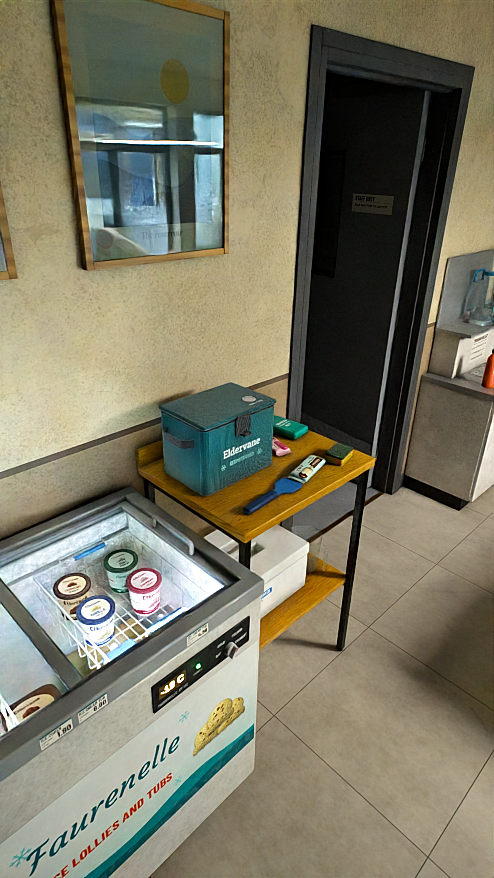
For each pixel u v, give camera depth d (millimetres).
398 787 1749
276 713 1966
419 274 2707
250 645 1425
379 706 2001
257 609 1388
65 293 1400
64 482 1593
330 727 1923
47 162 1266
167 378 1736
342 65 1834
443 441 3062
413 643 2266
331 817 1665
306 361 3447
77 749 1077
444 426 3029
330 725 1930
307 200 1899
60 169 1291
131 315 1562
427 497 3264
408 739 1892
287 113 1721
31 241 1298
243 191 1700
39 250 1318
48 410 1478
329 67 1821
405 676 2120
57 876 1169
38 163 1253
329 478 1697
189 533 1522
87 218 1352
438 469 3141
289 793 1723
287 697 2025
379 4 1846
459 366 2990
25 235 1284
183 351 1746
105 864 1284
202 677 1312
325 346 3281
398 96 2502
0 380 1358
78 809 1142
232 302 1825
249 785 1742
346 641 2266
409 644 2261
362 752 1846
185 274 1649
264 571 1788
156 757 1286
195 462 1557
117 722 1137
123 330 1560
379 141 2636
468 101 2405
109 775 1179
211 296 1751
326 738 1887
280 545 1911
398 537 2906
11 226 1256
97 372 1546
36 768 1013
